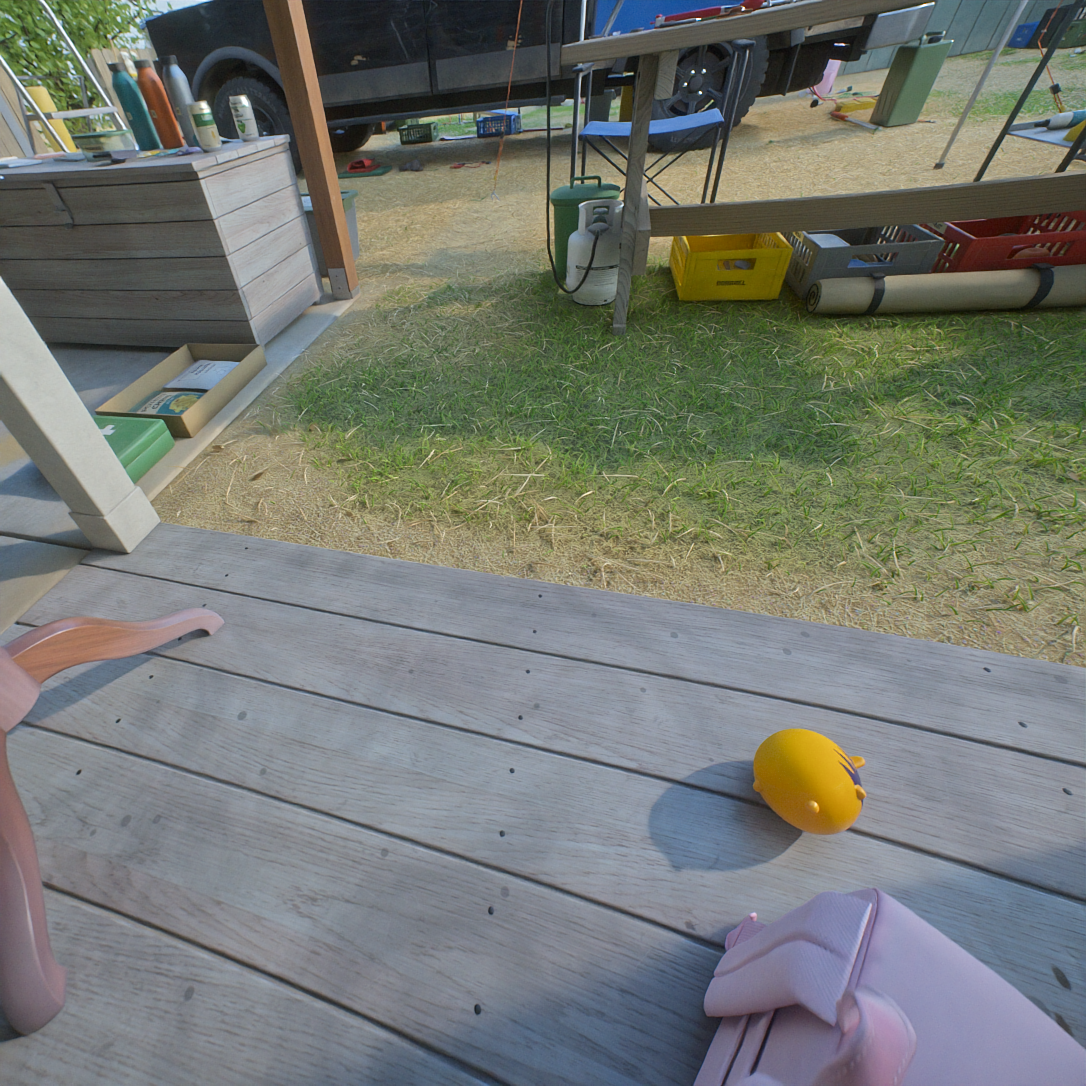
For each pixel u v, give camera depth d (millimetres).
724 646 782
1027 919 542
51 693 837
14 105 5445
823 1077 212
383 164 5017
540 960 537
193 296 1708
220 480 1265
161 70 4537
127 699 814
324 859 621
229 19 4158
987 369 1285
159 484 1269
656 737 690
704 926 547
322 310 2089
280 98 4450
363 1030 515
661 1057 487
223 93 4518
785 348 1474
